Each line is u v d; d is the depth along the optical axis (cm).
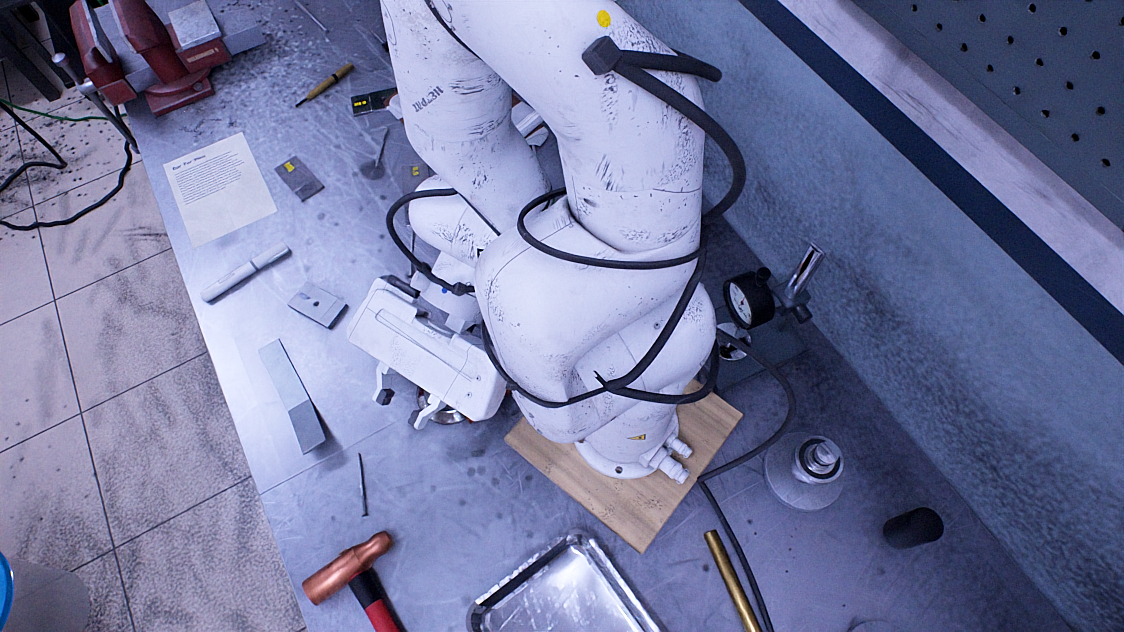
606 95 29.9
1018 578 69.6
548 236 39.2
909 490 74.1
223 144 99.8
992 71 47.2
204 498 163.8
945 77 49.0
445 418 78.1
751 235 88.6
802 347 80.4
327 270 89.1
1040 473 61.6
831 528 72.4
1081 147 42.4
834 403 79.1
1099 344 49.9
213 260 90.1
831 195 70.0
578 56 28.3
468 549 72.1
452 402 70.6
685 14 78.0
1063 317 51.6
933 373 68.7
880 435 77.2
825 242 66.2
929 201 58.4
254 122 101.9
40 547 158.7
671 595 69.5
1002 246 53.7
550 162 97.1
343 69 105.3
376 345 73.8
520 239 39.5
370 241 91.1
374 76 106.0
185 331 185.7
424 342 72.4
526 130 98.6
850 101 61.2
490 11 27.8
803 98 66.7
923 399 72.2
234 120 102.1
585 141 32.9
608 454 72.1
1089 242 46.8
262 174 97.0
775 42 66.5
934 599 68.8
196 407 174.9
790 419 63.6
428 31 38.9
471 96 44.0
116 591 153.8
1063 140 43.3
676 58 29.8
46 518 161.9
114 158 216.1
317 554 72.0
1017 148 48.5
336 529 73.3
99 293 192.0
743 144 80.1
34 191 210.3
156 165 98.2
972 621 67.8
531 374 41.6
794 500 72.5
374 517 73.8
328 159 98.1
